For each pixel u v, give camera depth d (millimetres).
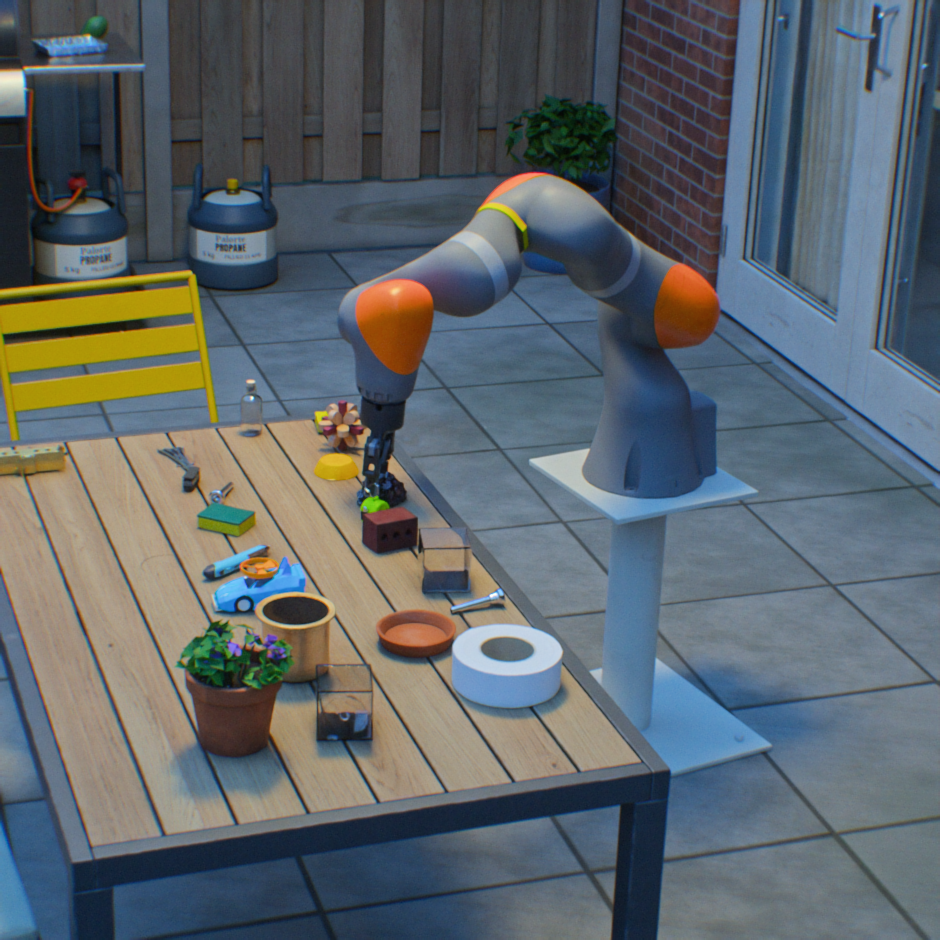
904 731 4404
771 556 5200
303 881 3808
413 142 7449
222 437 3850
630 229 7612
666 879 3858
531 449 5805
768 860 3929
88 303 4182
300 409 6031
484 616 3195
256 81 7224
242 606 3173
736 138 6771
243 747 2775
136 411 5971
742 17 6651
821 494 5579
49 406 4136
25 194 6248
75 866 2541
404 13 7260
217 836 2602
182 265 7283
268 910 3719
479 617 3191
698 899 3801
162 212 7244
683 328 3923
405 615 3146
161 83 7072
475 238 3538
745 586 5034
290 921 3694
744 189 6750
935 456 5740
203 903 3733
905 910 3792
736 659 4679
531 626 3179
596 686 3000
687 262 7148
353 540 3437
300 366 6368
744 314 6831
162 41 7020
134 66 6191
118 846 2573
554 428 5961
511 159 7589
